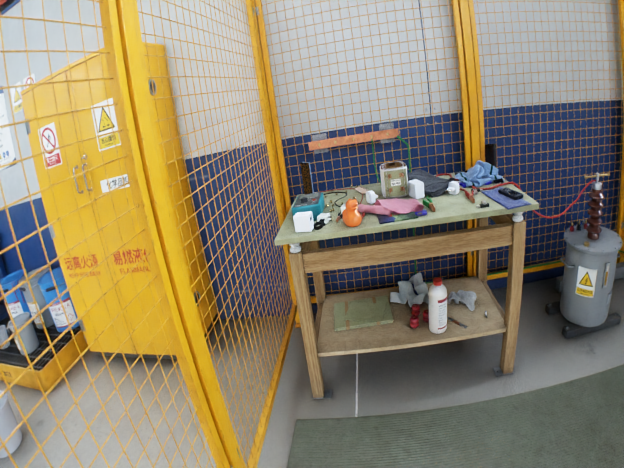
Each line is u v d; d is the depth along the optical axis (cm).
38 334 225.5
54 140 175.0
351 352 157.1
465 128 181.5
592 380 126.0
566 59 169.8
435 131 193.8
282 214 203.9
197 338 90.0
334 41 179.7
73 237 191.1
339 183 209.4
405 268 218.5
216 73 200.4
